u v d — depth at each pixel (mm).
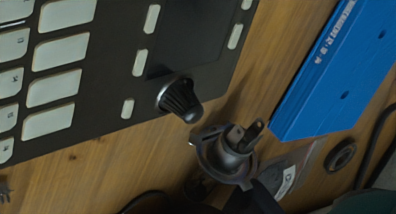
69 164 455
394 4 528
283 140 558
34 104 367
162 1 378
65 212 486
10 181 431
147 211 549
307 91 539
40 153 397
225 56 442
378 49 557
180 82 428
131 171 502
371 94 600
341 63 535
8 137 373
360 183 756
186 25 402
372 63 566
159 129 490
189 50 418
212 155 510
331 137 659
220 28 422
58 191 466
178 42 407
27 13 327
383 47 560
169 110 433
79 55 365
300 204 715
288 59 530
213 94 461
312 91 537
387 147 760
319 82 534
